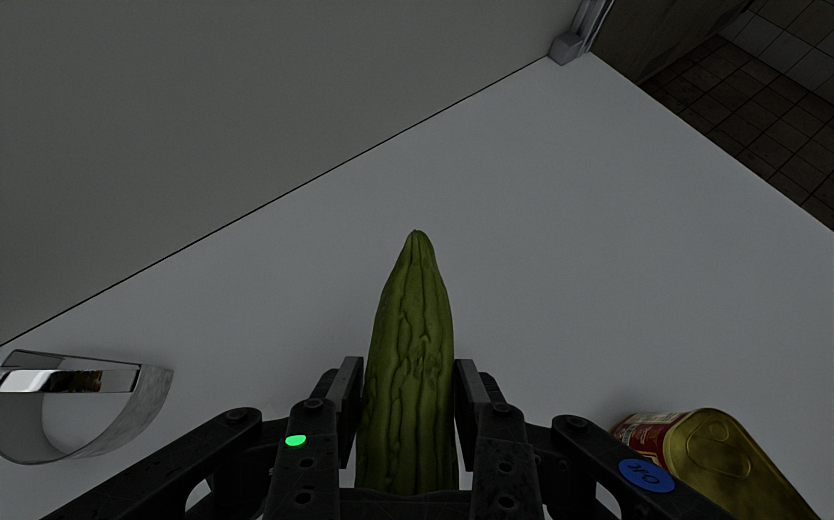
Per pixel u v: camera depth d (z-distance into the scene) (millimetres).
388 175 401
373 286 345
